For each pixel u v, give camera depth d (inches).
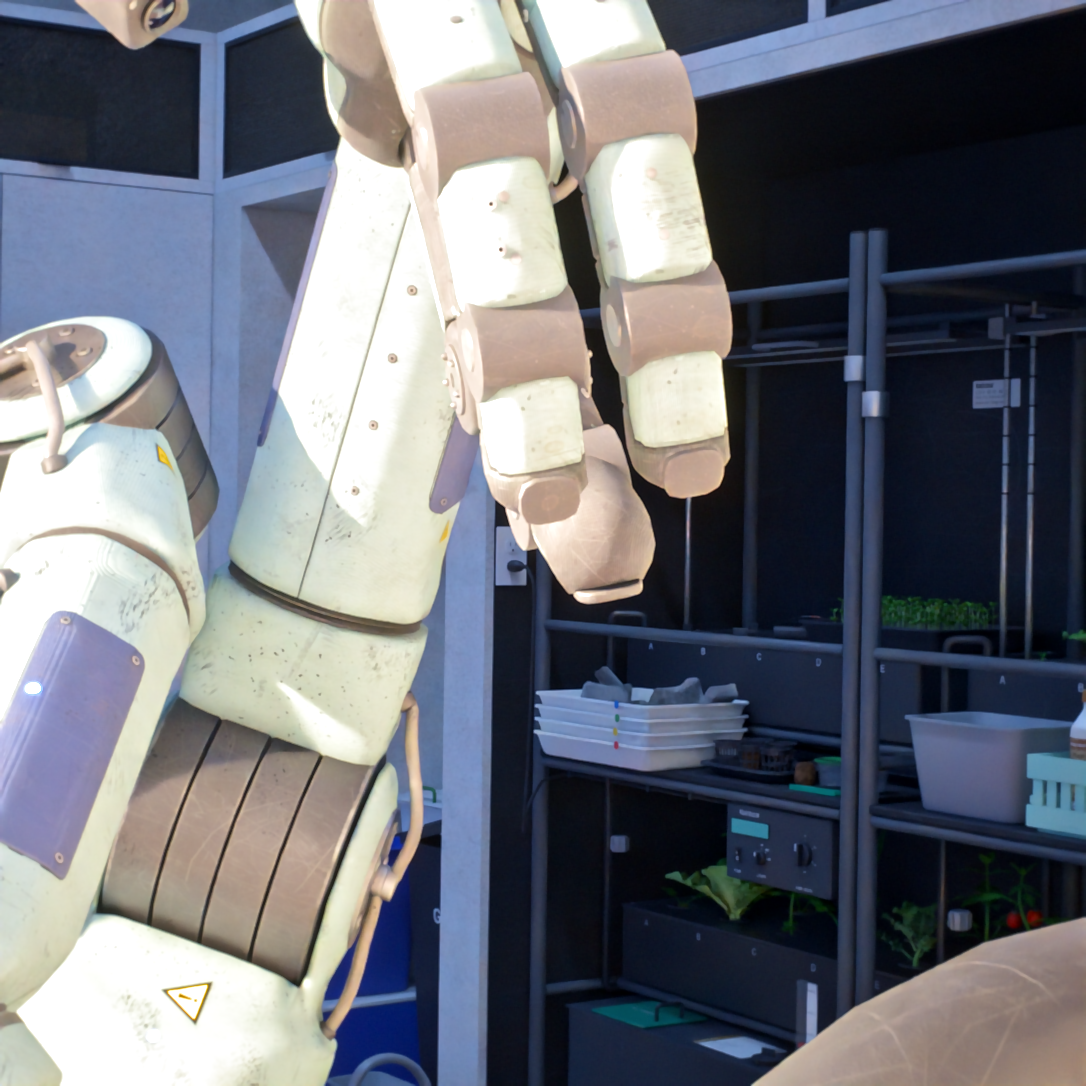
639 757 160.27
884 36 136.25
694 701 167.25
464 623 176.32
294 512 38.35
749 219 187.52
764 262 188.50
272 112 216.45
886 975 152.80
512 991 175.66
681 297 17.42
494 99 17.24
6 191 203.48
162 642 33.03
